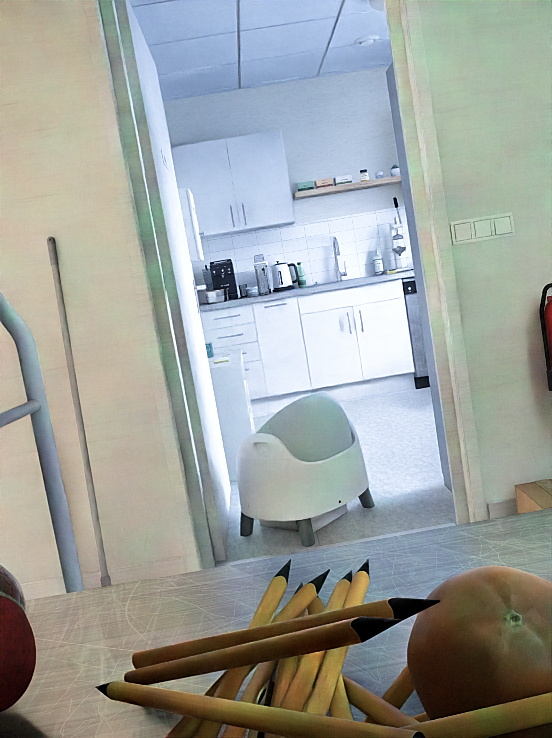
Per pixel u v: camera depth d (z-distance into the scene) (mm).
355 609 230
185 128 5710
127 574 2551
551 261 2502
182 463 2558
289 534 2886
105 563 2366
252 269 5857
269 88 5704
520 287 2507
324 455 2777
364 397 5493
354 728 194
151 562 2553
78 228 2414
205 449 2654
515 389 2550
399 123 2882
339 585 319
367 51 5216
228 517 3171
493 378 2541
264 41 4622
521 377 2545
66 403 2481
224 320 5312
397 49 2442
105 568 2363
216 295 5289
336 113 5750
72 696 324
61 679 341
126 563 2558
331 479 2764
